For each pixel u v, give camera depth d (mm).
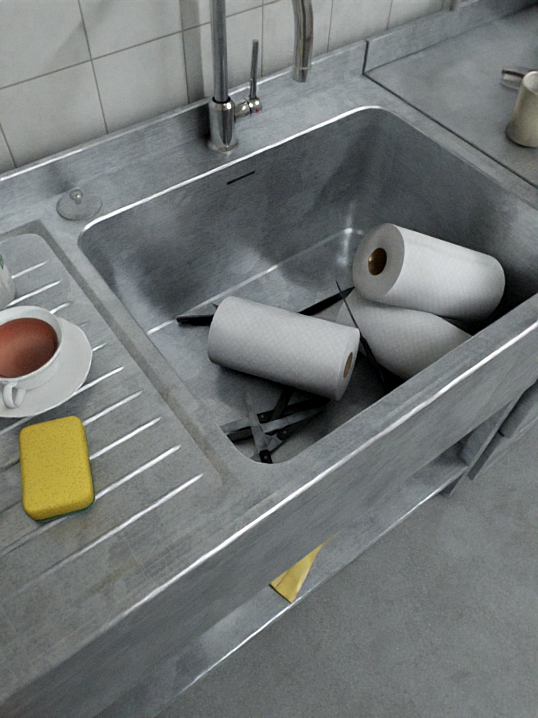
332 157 1130
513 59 1202
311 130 1049
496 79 1155
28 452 638
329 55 1077
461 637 1387
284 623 1396
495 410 1052
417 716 1291
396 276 910
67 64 829
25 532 622
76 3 783
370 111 1100
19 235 883
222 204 1034
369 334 1016
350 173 1193
